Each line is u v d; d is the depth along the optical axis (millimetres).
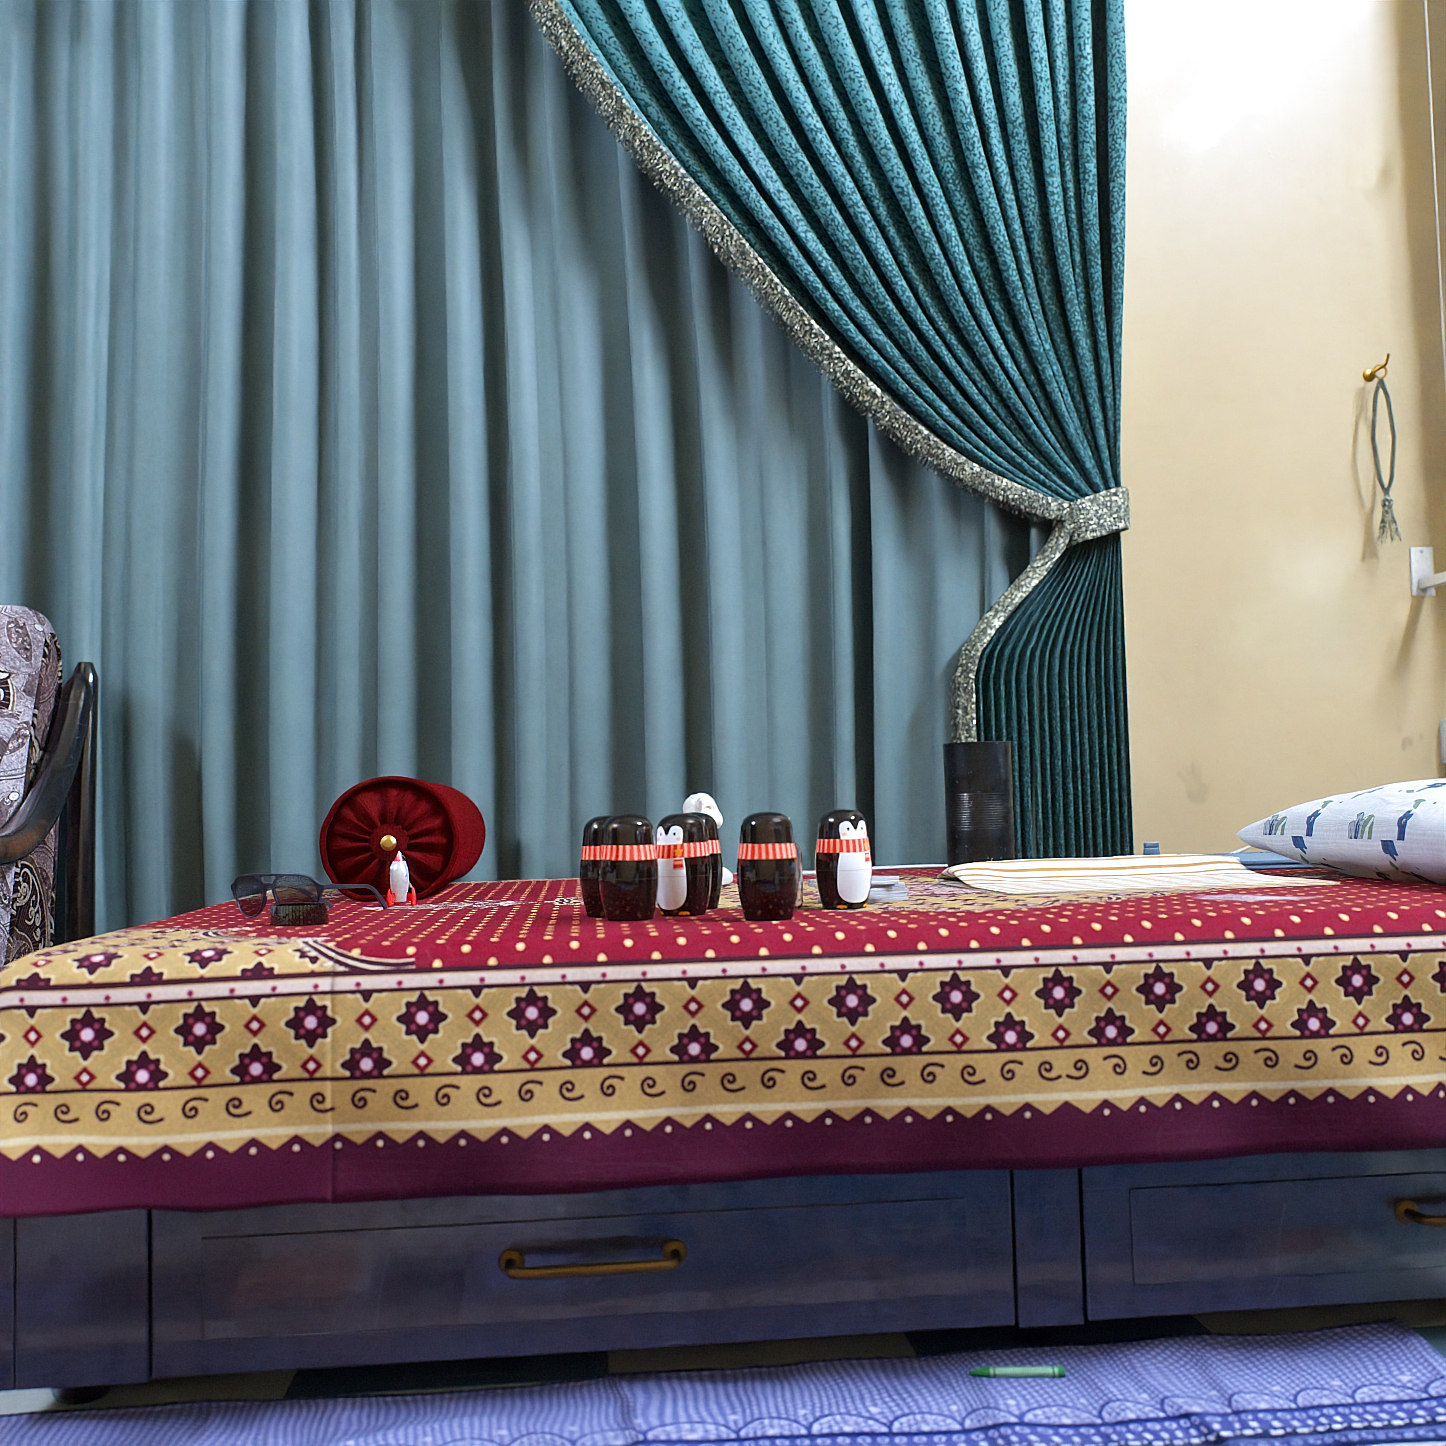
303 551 2543
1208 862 2008
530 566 2565
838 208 2586
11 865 2168
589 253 2629
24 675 2258
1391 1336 1397
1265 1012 1341
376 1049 1266
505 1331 1319
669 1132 1290
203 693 2481
